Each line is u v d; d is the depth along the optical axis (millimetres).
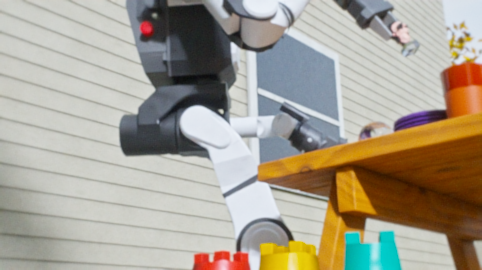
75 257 3241
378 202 1197
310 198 5090
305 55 5438
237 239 1446
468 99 1406
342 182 1153
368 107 6259
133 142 1558
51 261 3134
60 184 3267
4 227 2972
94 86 3587
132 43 3888
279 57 5105
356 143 1134
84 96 3509
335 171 1201
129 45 3873
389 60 6916
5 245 2959
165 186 3851
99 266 3351
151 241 3668
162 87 1575
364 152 1119
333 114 5601
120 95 3727
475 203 1588
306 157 1201
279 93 4992
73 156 3372
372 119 6272
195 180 4069
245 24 1369
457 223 1488
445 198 1462
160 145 1559
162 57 1571
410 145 1062
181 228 3879
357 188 1144
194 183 4064
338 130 5610
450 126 1022
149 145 1560
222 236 4157
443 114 1529
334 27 6055
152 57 1572
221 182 1498
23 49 3267
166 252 3746
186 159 4046
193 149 1554
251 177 1493
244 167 1495
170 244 3780
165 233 3772
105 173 3512
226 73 1602
